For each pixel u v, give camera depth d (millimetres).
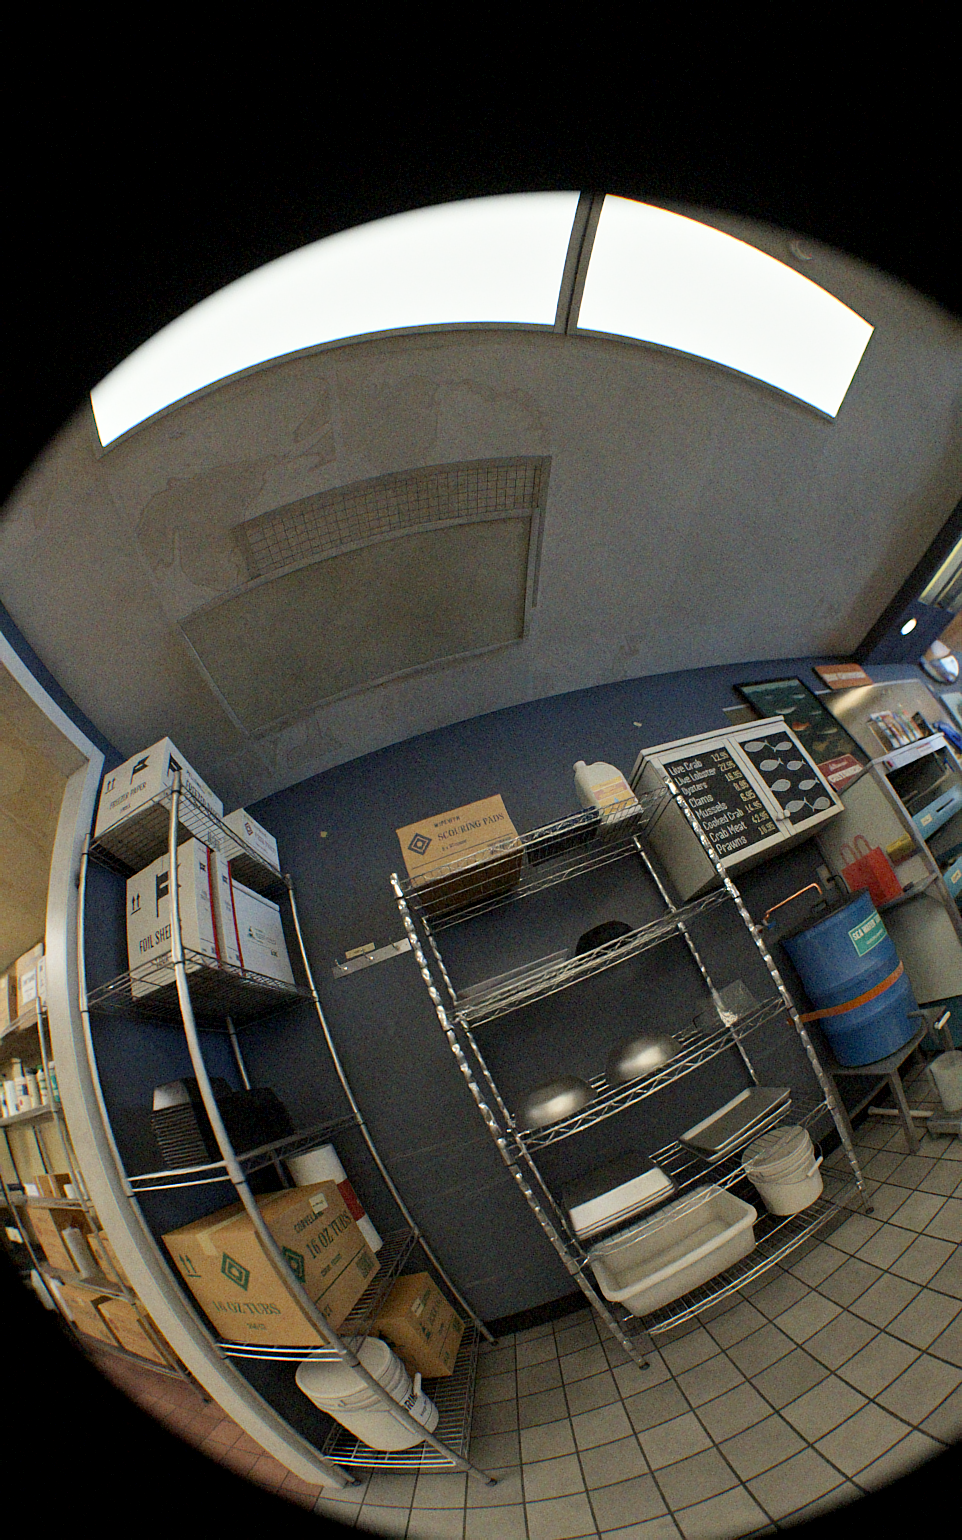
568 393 617
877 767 1346
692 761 1493
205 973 767
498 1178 1172
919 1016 1062
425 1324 702
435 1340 671
